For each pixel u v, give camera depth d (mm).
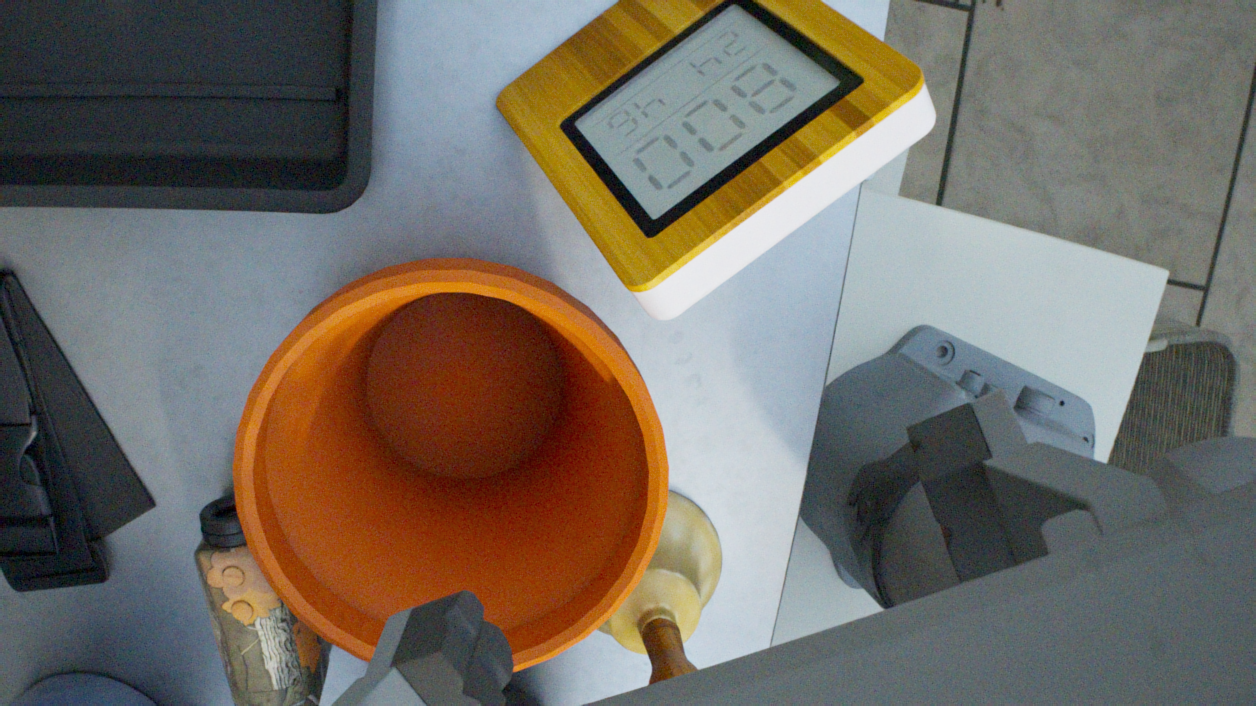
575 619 378
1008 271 640
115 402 473
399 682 158
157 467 486
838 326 649
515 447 482
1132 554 87
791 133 321
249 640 451
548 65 412
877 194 619
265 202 393
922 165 1283
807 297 471
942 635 92
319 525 396
